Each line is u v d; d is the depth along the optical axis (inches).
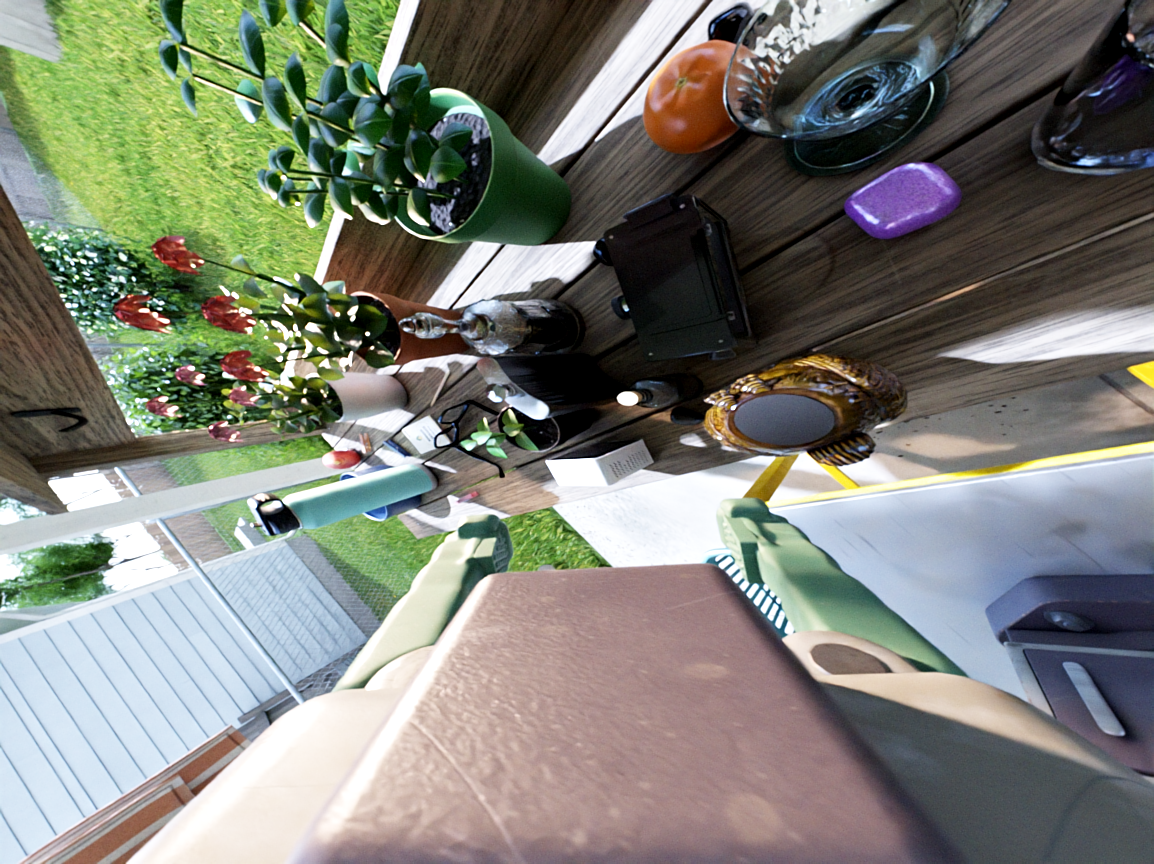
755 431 6.73
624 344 14.33
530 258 14.47
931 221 7.75
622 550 68.33
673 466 15.07
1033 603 12.92
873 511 15.94
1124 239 7.04
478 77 11.23
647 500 59.50
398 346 16.31
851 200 7.86
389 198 10.66
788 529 4.67
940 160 7.84
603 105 10.83
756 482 24.92
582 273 13.63
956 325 8.79
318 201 9.73
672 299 9.35
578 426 15.11
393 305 14.45
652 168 10.83
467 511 26.77
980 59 7.05
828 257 9.53
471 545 4.94
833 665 2.16
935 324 8.98
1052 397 30.15
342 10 6.93
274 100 7.29
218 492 41.90
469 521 5.56
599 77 10.58
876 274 9.17
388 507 27.79
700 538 56.90
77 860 18.95
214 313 9.86
